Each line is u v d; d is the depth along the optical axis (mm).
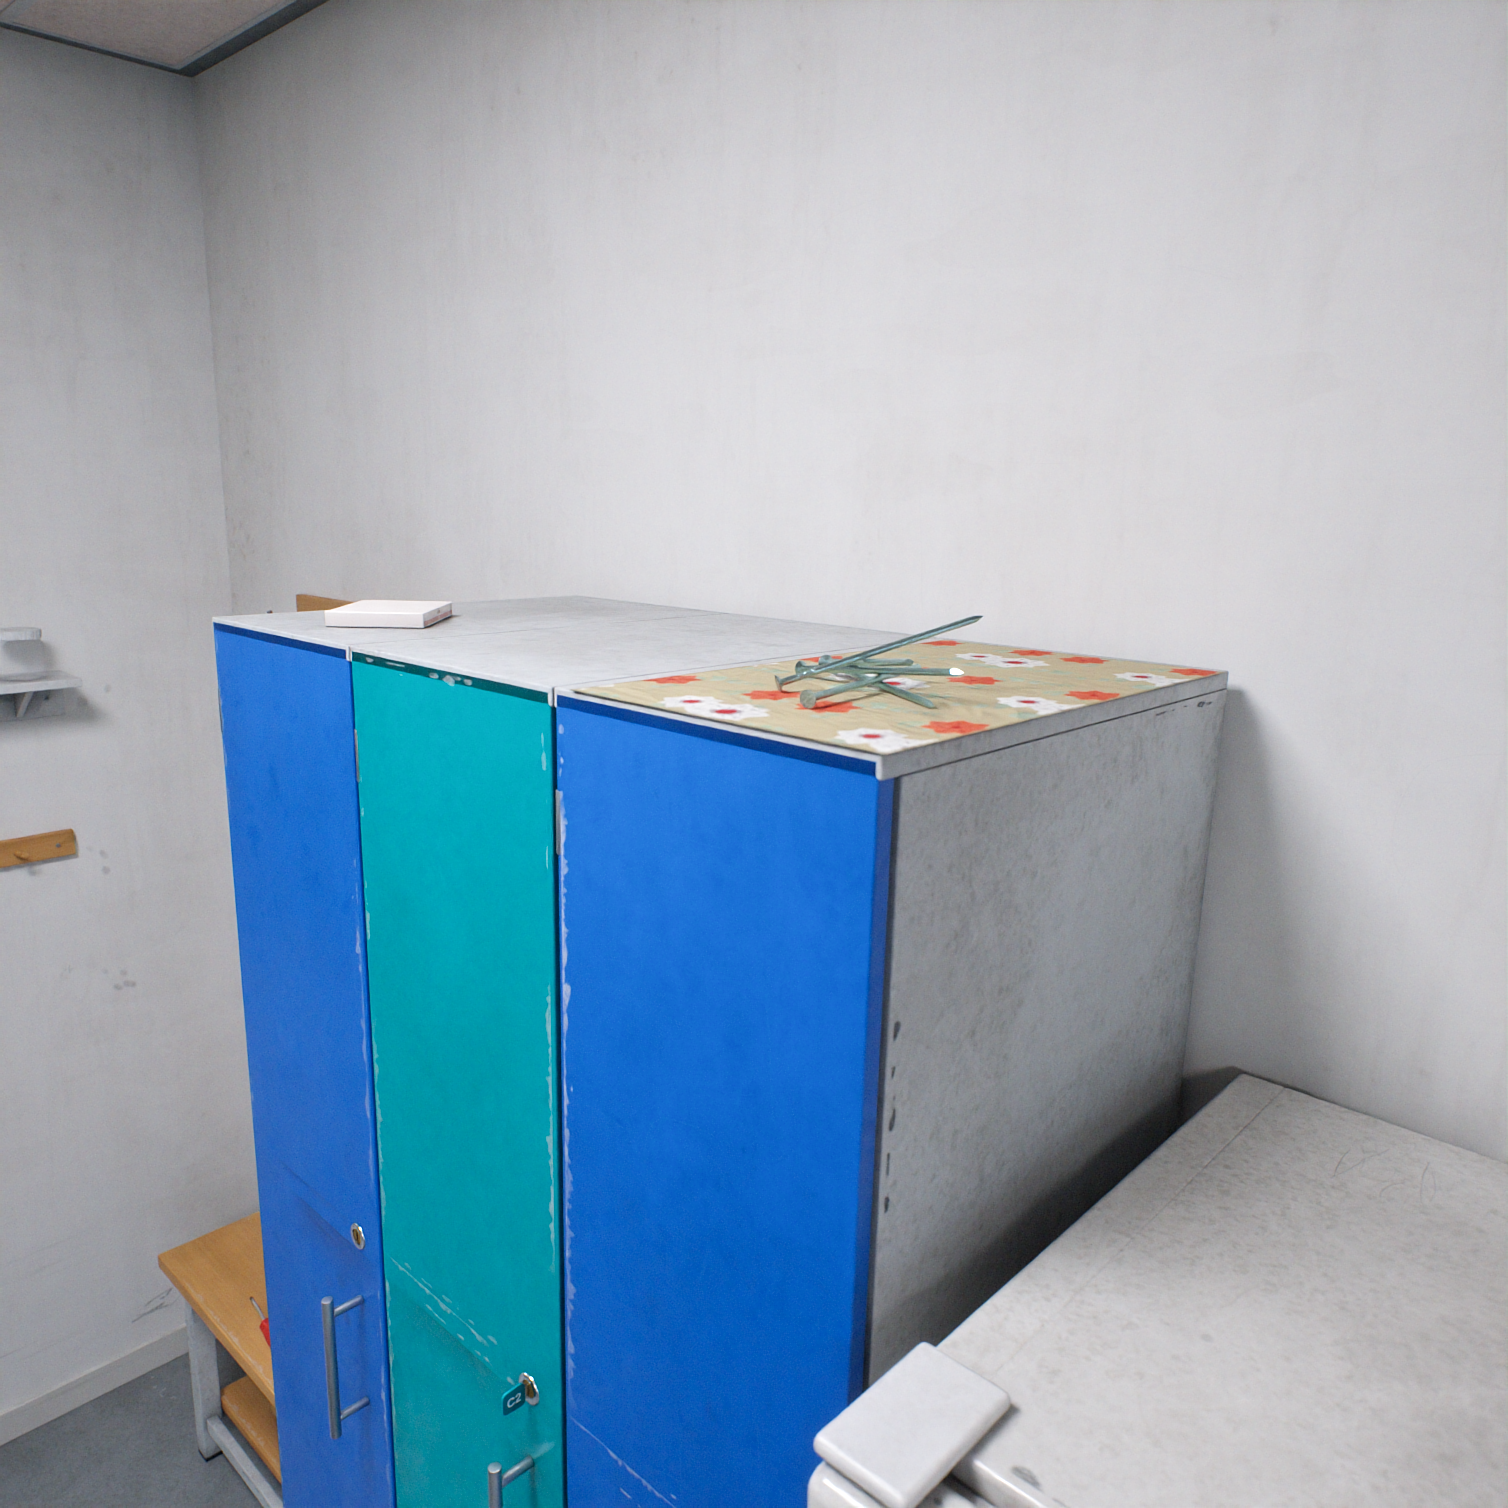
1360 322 905
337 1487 1355
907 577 1235
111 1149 2434
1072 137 1042
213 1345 2298
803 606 1342
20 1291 2349
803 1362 759
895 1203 732
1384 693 931
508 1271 1007
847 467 1269
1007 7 1067
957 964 739
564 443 1598
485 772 918
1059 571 1112
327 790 1113
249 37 2001
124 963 2390
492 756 908
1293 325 938
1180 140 978
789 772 691
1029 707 789
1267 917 1023
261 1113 1350
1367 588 929
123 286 2181
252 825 1248
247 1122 2649
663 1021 808
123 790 2332
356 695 1046
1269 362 955
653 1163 840
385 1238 1168
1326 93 898
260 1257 2253
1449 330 865
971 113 1107
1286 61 914
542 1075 925
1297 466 952
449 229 1710
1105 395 1056
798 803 690
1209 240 974
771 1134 748
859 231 1214
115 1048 2406
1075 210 1050
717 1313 814
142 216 2184
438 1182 1072
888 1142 714
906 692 802
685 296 1400
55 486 2154
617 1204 879
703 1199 806
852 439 1259
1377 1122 937
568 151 1506
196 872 2467
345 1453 1323
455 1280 1077
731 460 1387
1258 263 950
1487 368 852
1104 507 1072
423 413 1828
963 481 1171
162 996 2459
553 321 1577
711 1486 848
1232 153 951
